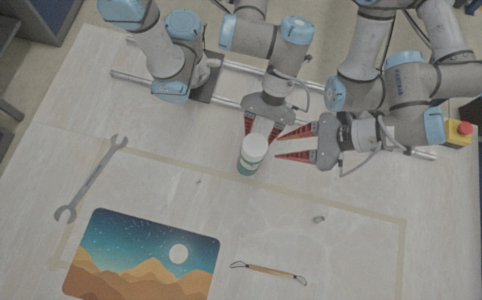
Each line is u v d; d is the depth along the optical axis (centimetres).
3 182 79.1
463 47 51.6
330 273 77.7
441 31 54.4
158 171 83.0
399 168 88.7
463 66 50.5
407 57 49.7
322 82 184.4
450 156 91.2
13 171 80.2
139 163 83.4
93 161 82.6
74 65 91.7
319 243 80.0
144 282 73.6
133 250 75.8
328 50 192.6
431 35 56.1
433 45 55.8
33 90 168.6
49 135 84.1
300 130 65.8
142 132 86.4
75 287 72.2
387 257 80.1
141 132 86.4
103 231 76.7
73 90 89.0
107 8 47.5
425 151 88.8
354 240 80.9
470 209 86.2
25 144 82.8
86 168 81.9
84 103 88.0
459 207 86.1
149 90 90.9
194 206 80.7
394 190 86.3
